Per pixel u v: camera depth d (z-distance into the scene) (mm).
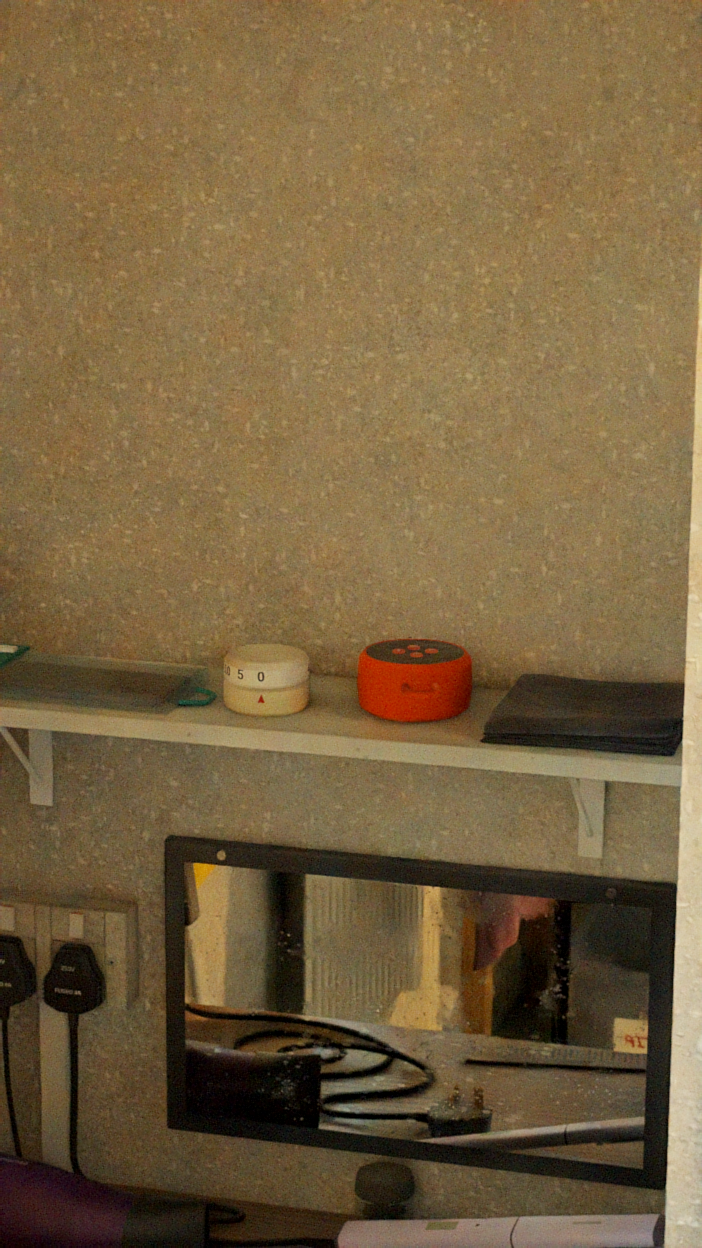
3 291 2411
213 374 2379
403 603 2380
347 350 2344
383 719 2285
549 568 2340
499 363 2313
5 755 2508
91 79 2349
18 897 2513
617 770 2188
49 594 2462
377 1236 2387
